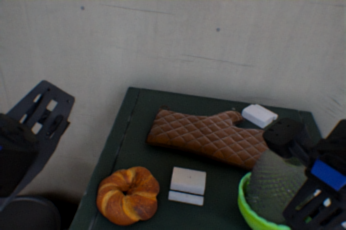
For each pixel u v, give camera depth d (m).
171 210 0.571
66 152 1.045
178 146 0.677
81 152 1.039
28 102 0.378
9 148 0.251
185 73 0.845
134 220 0.532
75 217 0.543
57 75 0.886
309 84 0.830
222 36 0.781
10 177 0.267
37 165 0.383
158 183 0.584
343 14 0.728
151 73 0.855
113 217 0.524
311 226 0.401
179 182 0.597
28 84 0.912
